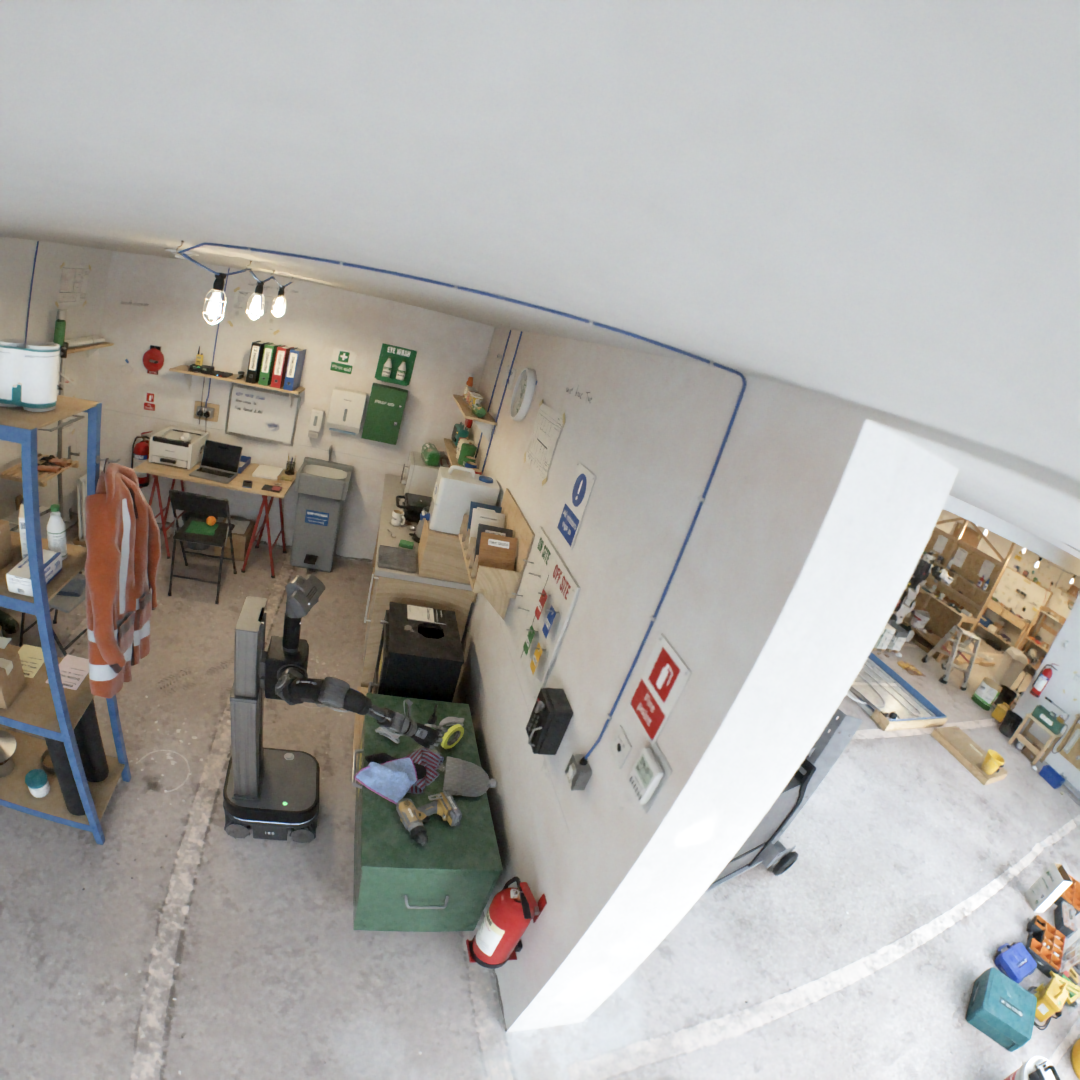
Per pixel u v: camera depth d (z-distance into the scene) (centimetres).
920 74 7.6
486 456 352.7
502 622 253.0
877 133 10.9
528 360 297.1
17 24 8.3
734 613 101.8
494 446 339.5
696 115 14.2
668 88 13.0
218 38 13.1
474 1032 153.2
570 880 140.6
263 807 196.9
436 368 432.1
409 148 25.2
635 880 117.8
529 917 139.2
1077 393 21.0
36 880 135.5
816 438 87.6
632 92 14.0
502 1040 152.5
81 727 168.3
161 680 267.6
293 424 421.5
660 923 133.9
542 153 22.0
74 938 124.8
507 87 15.8
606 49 11.8
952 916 238.4
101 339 332.2
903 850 296.2
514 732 209.8
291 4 11.0
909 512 88.1
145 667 271.2
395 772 196.3
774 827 234.4
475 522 267.4
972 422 46.4
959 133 8.8
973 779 400.4
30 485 110.7
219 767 231.5
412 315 409.7
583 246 40.3
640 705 126.7
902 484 84.8
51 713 146.9
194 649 302.6
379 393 415.5
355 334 405.4
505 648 241.2
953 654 612.9
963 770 413.0
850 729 232.8
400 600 301.2
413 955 178.0
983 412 39.2
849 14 6.8
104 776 183.5
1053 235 10.3
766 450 100.4
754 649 94.3
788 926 227.9
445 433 456.7
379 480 460.1
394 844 168.4
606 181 23.6
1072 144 6.4
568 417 215.7
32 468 109.9
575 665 167.8
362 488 459.4
